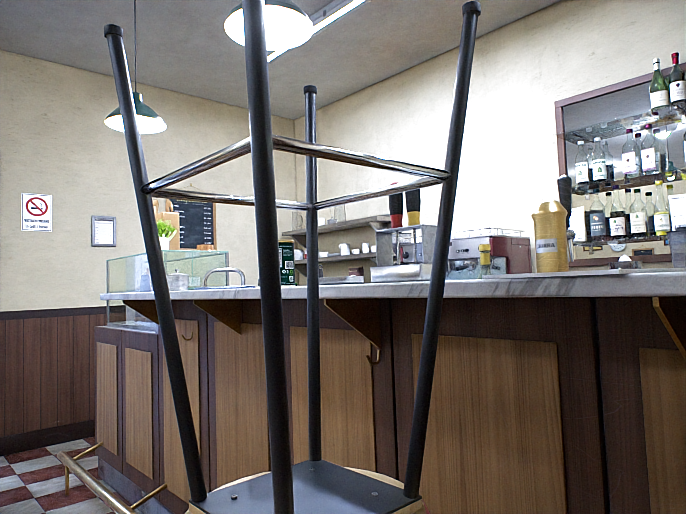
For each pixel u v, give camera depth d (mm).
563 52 3257
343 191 4818
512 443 1003
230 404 1829
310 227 936
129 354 2601
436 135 4005
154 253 725
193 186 4576
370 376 1302
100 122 4084
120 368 2715
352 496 699
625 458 855
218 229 4726
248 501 695
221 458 1871
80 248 3914
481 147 3698
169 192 761
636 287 638
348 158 578
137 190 732
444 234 704
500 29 3599
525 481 982
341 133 4854
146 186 712
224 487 789
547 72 3334
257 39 486
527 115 3434
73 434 3784
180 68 4070
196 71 4137
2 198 3594
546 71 3339
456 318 1115
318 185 5102
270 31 1830
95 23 3346
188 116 4607
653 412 820
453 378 1111
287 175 5316
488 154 3653
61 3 3102
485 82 3682
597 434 890
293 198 5347
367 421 1307
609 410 876
